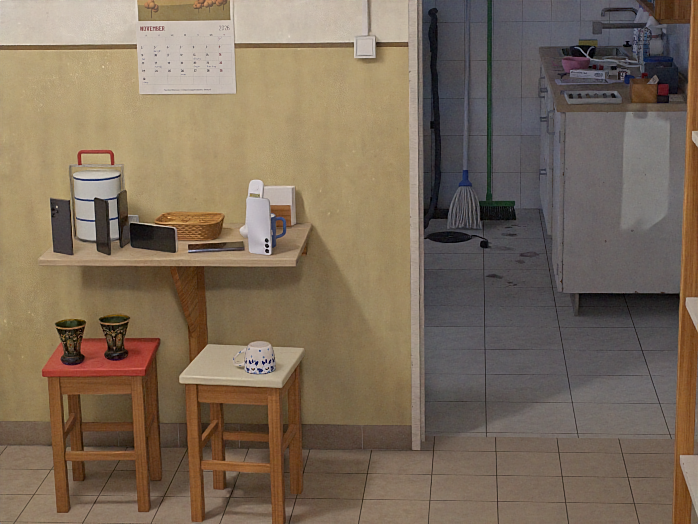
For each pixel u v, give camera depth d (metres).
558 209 6.390
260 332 4.996
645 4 6.763
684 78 6.540
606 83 6.762
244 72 4.787
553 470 4.862
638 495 4.663
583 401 5.465
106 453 4.573
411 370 4.981
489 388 5.615
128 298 5.003
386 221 4.870
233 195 4.889
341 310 4.956
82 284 5.003
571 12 8.146
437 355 5.995
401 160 4.818
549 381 5.678
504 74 8.255
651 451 5.001
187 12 4.750
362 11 4.696
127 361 4.545
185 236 4.689
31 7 4.789
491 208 8.105
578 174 6.313
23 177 4.928
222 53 4.773
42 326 5.050
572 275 6.422
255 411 5.066
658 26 6.912
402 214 4.861
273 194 4.825
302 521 4.524
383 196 4.851
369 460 4.969
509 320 6.425
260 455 5.028
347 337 4.977
